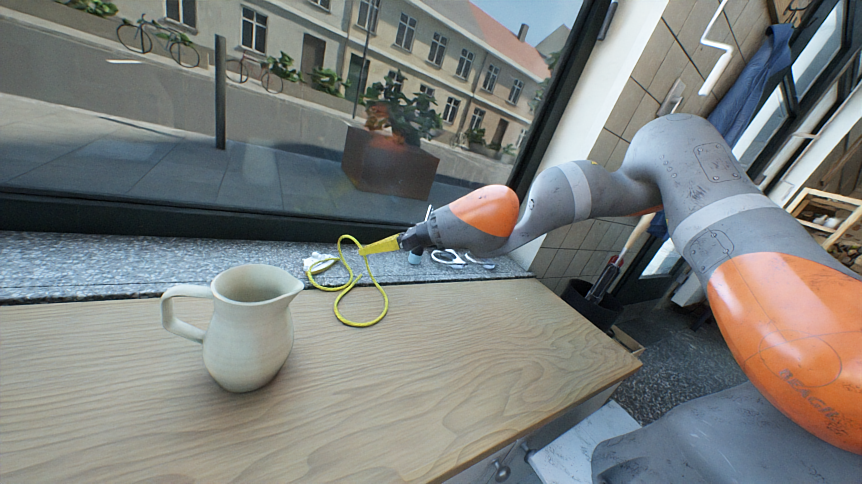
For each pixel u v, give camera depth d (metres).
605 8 0.860
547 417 0.501
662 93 0.942
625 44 0.835
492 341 0.640
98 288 0.443
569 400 0.552
